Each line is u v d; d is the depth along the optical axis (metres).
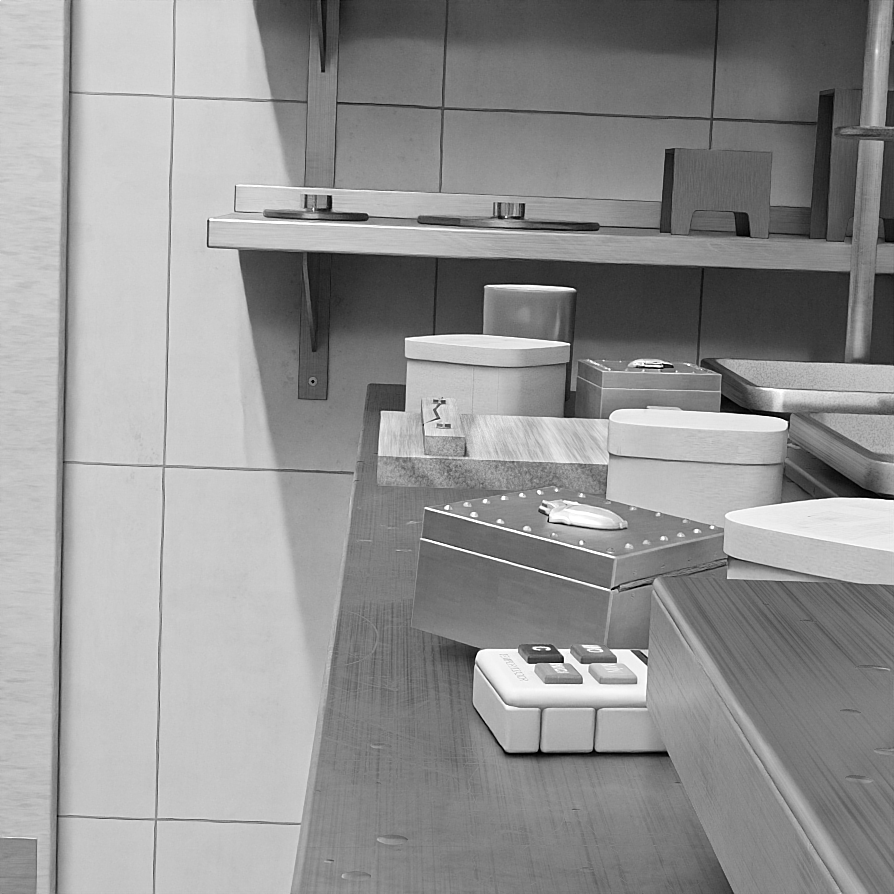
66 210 2.201
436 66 2.211
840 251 1.915
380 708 0.718
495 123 2.220
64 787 2.304
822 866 0.363
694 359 2.258
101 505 2.264
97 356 2.243
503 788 0.630
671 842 0.584
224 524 2.270
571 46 2.212
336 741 0.674
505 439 1.339
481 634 0.796
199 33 2.201
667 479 1.119
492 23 2.207
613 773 0.651
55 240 2.172
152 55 2.203
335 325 2.244
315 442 2.260
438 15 2.204
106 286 2.233
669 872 0.559
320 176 2.217
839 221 1.979
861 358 1.803
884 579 0.726
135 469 2.259
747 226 2.059
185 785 2.307
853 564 0.734
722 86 2.221
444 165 2.225
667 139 2.227
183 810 2.310
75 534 2.267
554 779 0.641
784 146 2.231
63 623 2.280
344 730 0.688
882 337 2.260
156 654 2.287
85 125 2.211
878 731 0.438
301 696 2.297
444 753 0.665
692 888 0.547
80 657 2.285
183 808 2.310
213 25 2.200
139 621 2.281
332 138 2.212
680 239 1.911
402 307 2.243
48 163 2.161
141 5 2.196
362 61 2.209
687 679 0.528
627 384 1.512
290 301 2.240
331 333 2.245
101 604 2.278
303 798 2.312
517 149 2.224
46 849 2.257
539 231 1.909
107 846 2.313
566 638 0.772
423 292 2.242
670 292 2.248
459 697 0.738
